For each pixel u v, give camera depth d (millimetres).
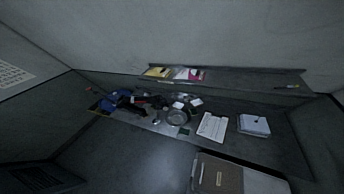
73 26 691
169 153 1364
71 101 1535
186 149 1374
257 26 394
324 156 512
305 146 610
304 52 424
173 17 454
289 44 415
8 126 1079
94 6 519
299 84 460
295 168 558
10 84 1025
